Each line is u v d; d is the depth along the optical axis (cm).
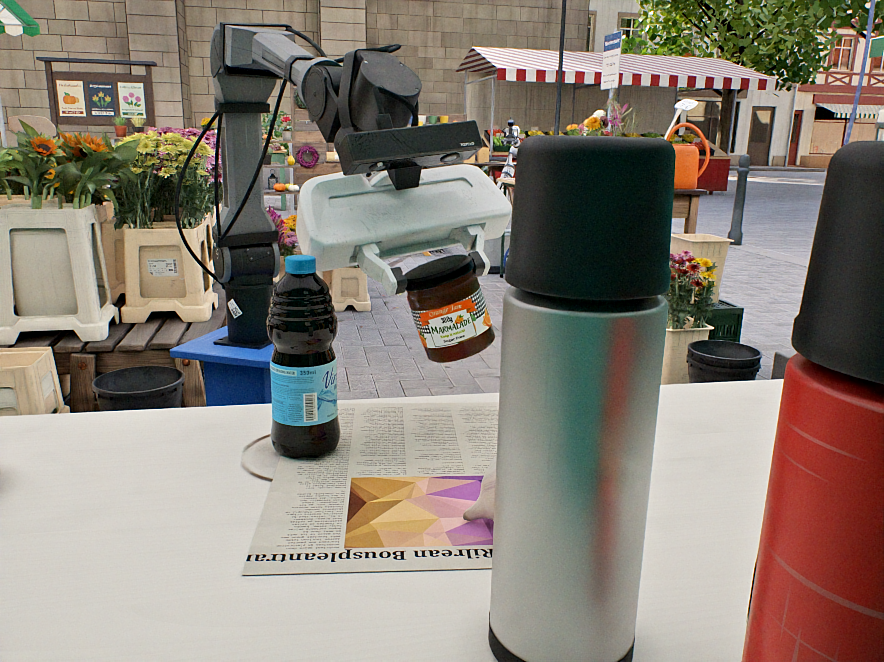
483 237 66.5
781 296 509.8
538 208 30.8
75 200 228.6
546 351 31.5
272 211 431.9
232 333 106.4
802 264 648.3
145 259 259.2
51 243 230.6
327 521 51.2
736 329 335.9
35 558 46.1
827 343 21.6
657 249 30.9
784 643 24.0
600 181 29.3
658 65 1400.4
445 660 37.9
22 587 43.2
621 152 29.1
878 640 21.7
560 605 34.2
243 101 97.7
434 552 47.6
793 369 23.6
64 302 237.0
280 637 39.4
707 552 48.5
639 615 41.9
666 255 31.7
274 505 53.2
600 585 34.0
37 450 61.6
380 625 40.5
